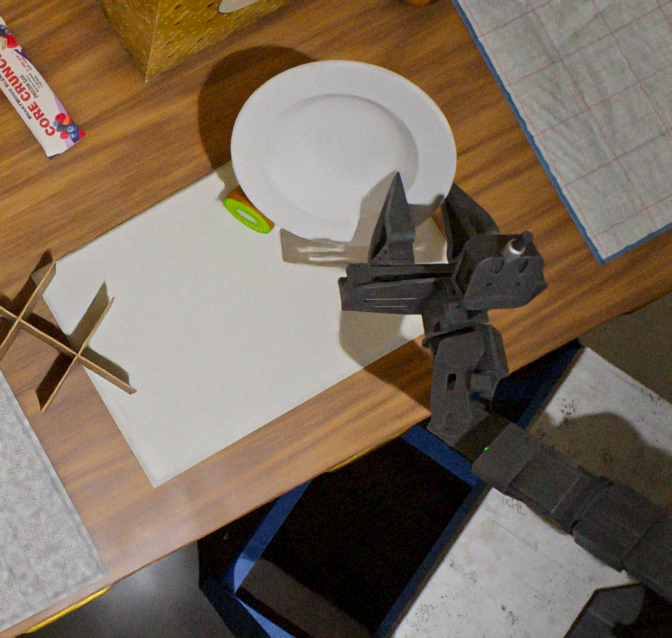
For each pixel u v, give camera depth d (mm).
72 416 958
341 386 959
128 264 965
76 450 956
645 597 913
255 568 1841
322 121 789
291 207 833
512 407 1858
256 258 965
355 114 774
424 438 1719
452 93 975
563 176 970
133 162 971
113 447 956
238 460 955
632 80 974
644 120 973
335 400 959
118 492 954
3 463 951
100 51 978
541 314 963
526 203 969
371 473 1851
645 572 604
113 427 957
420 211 787
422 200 779
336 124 787
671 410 931
